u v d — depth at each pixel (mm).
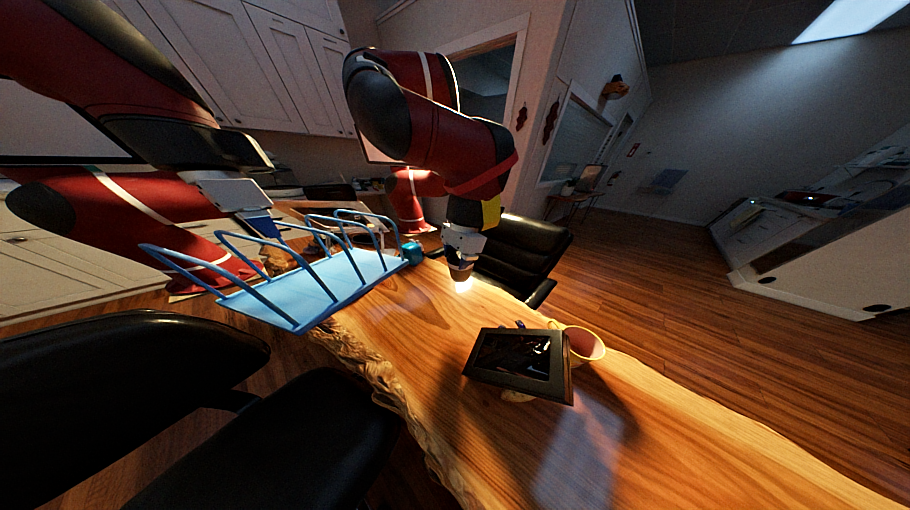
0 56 135
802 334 1342
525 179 1736
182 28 986
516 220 793
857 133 2383
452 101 425
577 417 320
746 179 3103
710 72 2772
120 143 358
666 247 2651
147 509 358
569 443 290
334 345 435
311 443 450
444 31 1362
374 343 420
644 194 4026
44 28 136
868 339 1335
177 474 397
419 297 561
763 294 1733
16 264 948
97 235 358
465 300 561
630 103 2542
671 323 1364
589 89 1601
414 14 1424
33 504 288
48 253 984
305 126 1510
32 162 313
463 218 288
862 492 262
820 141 2555
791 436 814
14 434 261
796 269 1538
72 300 1115
